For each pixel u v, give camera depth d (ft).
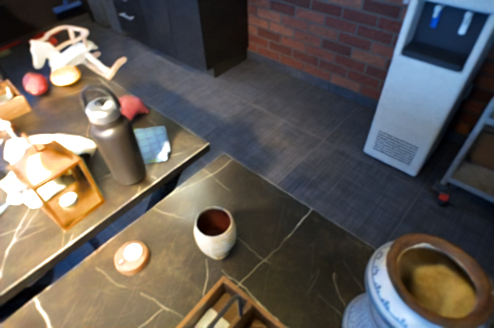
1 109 3.407
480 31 4.212
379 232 5.071
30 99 3.777
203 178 2.812
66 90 3.880
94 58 8.136
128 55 9.465
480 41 3.983
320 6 6.742
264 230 2.425
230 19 7.835
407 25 4.449
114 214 2.615
